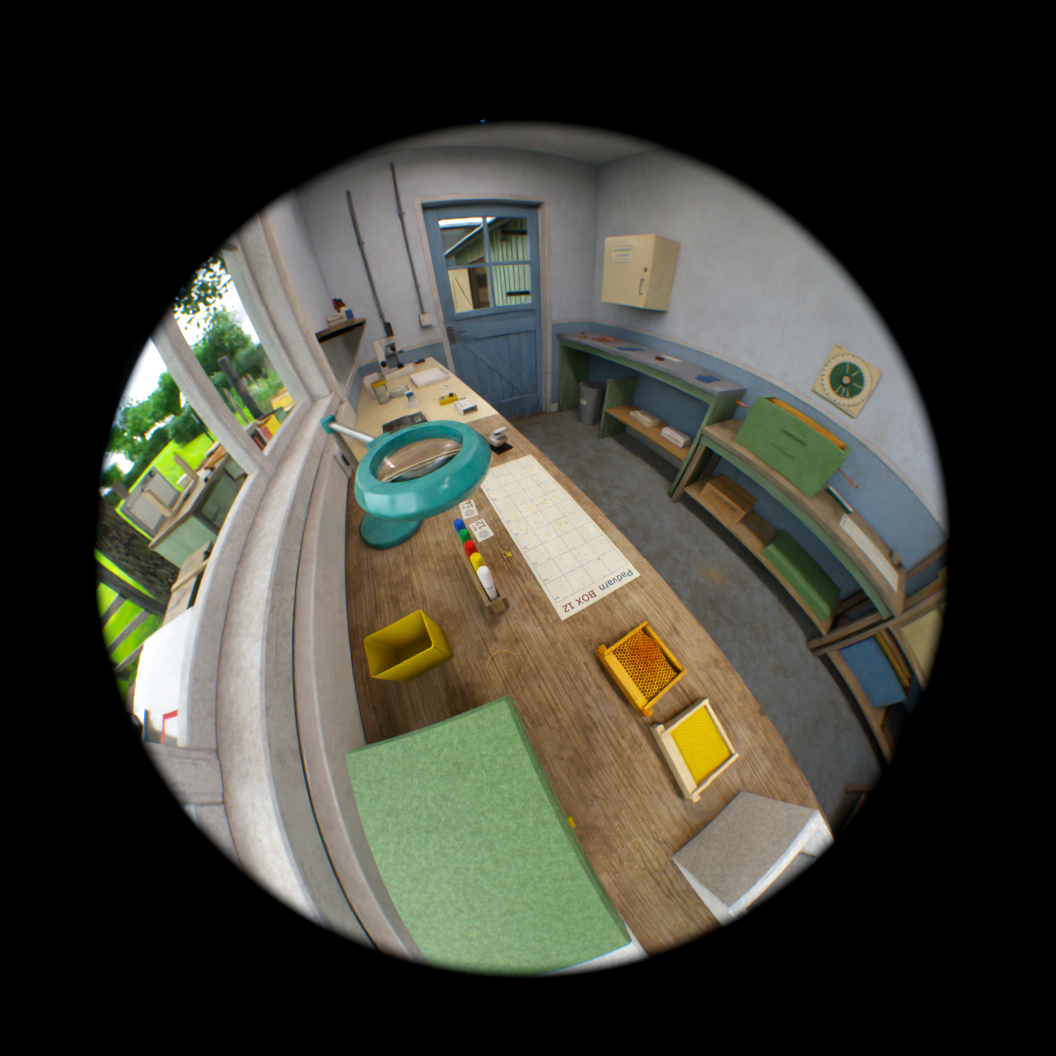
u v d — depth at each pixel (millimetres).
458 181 717
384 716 323
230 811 87
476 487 219
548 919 82
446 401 970
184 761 76
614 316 1720
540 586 445
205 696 141
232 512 293
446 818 138
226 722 143
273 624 227
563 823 135
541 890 100
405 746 172
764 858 89
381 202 674
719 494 1391
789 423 787
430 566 486
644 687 309
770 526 1332
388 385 1318
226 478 1262
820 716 744
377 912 86
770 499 1303
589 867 114
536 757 178
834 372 608
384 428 849
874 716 531
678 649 356
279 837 89
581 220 1158
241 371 6604
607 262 1216
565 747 292
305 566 341
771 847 96
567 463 2068
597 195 973
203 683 146
